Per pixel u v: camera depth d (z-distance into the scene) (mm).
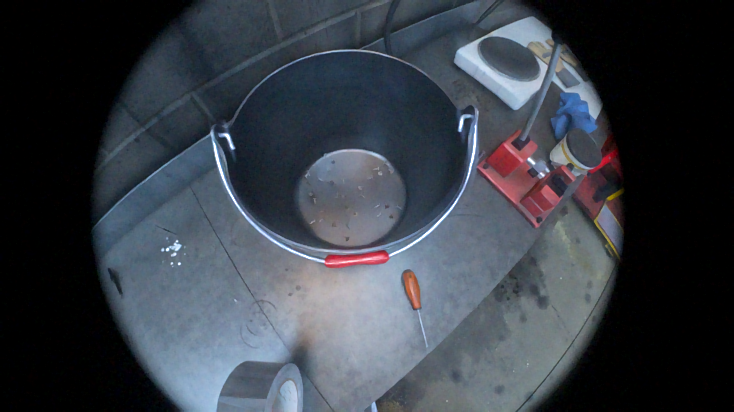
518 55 587
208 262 468
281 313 437
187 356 404
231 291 449
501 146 467
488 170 525
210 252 475
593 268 1321
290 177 489
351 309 440
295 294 449
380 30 573
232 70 421
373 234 484
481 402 1094
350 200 510
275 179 431
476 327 1230
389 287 453
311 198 511
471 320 1243
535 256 1359
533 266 1338
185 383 386
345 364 407
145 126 380
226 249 478
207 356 406
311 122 457
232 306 440
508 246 479
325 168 536
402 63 351
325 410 380
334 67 379
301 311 438
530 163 459
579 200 1364
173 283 452
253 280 457
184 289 448
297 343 419
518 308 1258
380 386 394
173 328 421
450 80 639
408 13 580
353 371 403
